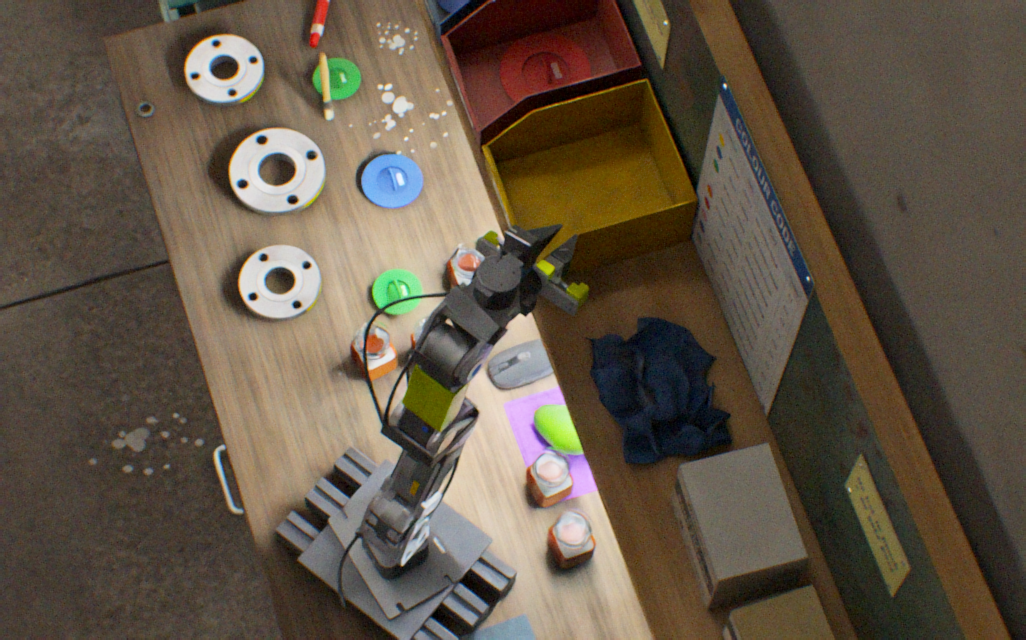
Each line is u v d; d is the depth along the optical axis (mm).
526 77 3096
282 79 3530
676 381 2875
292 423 3278
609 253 2958
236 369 3312
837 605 2796
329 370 3316
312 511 3220
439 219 3431
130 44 3549
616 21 3040
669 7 2788
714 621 2782
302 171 3431
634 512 2841
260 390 3299
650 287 2979
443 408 2778
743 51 2561
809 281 2525
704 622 2781
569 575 3190
